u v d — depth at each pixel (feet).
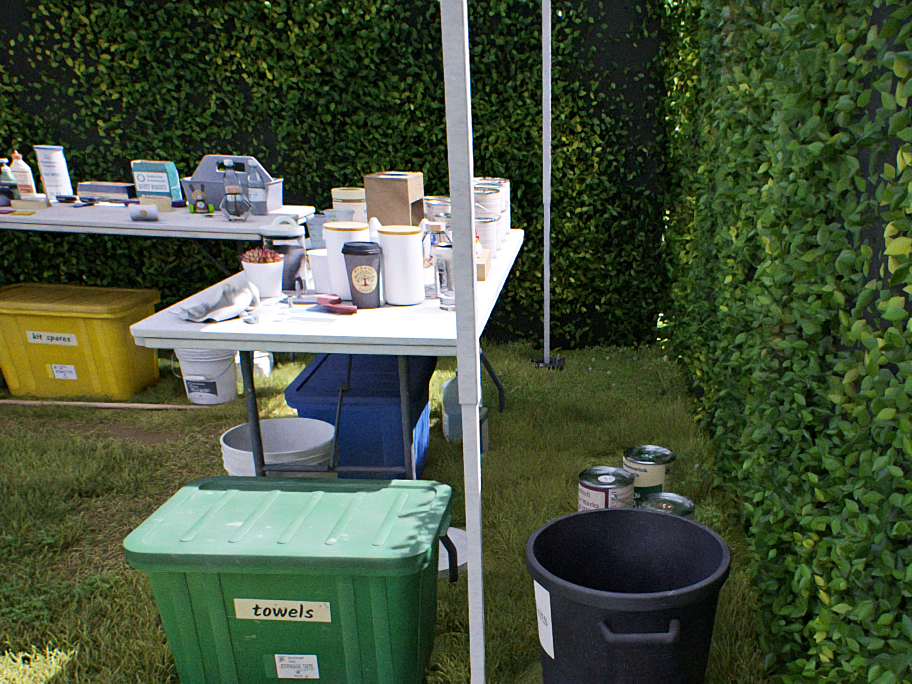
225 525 6.567
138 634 7.368
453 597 7.993
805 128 6.327
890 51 5.333
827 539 5.856
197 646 6.546
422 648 6.893
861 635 5.203
